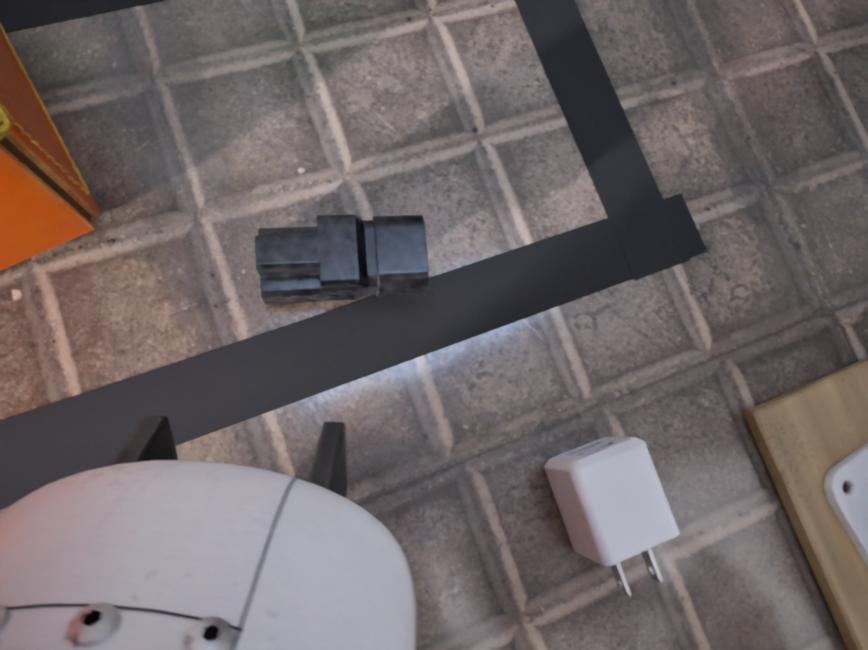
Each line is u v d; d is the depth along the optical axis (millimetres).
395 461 218
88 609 68
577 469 199
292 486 93
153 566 75
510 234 244
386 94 247
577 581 220
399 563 96
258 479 92
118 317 212
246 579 76
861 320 263
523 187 249
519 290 239
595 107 262
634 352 242
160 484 87
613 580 223
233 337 217
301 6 249
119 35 233
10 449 198
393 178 240
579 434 232
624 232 252
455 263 237
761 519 237
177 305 216
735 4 287
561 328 239
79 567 75
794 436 237
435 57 254
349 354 223
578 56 266
